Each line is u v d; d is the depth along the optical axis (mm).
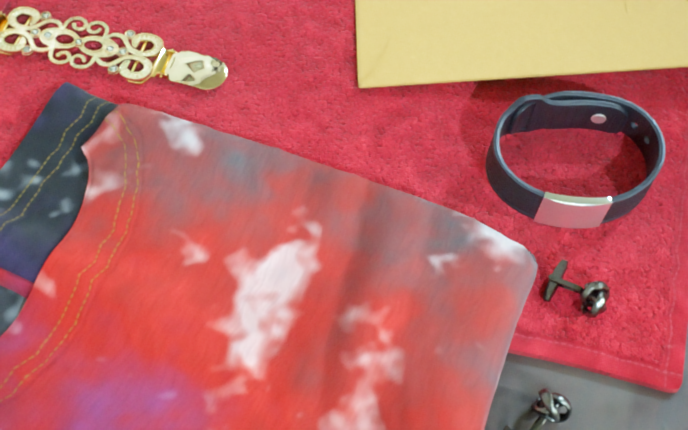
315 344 445
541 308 467
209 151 494
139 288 460
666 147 513
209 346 450
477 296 450
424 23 547
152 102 525
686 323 464
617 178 504
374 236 472
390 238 470
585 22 537
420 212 475
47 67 536
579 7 544
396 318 445
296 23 553
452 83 533
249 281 464
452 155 510
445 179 502
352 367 437
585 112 504
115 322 454
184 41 546
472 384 433
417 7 553
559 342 458
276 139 514
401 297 450
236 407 436
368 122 520
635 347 457
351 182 486
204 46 544
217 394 440
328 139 514
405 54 536
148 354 449
